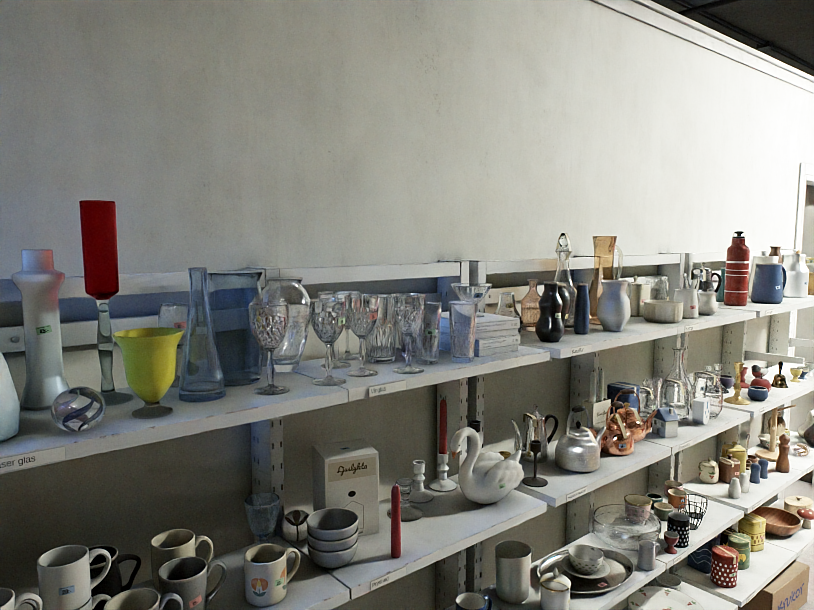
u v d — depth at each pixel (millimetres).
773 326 3391
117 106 1203
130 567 1293
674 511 2402
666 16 2433
